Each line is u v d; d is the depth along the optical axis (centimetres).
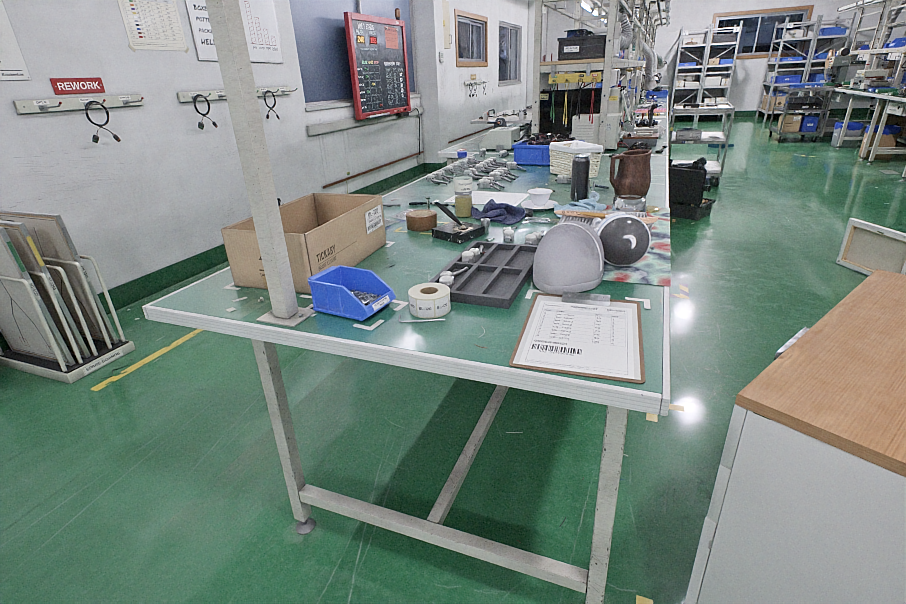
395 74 579.1
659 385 78.7
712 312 273.9
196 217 358.9
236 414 207.7
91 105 279.2
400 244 150.7
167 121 329.1
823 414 72.8
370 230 140.7
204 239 367.7
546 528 149.5
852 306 103.6
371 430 194.5
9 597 137.3
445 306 104.4
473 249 130.2
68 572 143.4
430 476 170.8
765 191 518.9
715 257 350.6
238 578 139.0
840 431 69.4
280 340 102.9
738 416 79.3
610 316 100.3
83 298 249.4
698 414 195.0
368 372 232.9
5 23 244.0
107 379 237.2
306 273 116.0
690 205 431.9
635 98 667.2
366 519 137.5
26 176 259.6
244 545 148.8
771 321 261.7
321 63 480.2
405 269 131.0
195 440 193.7
